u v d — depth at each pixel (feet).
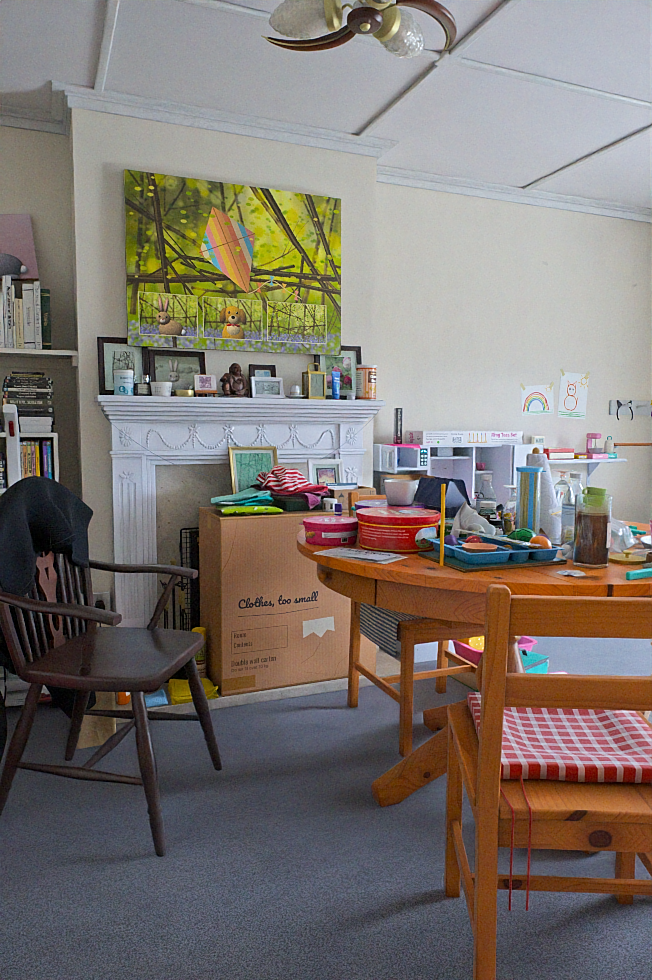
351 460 10.754
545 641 11.683
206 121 9.671
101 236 9.349
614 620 3.663
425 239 12.237
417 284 12.258
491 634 3.684
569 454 13.028
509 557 5.534
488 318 12.865
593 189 12.678
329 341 10.513
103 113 9.221
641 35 7.657
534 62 8.243
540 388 13.438
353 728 8.304
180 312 9.659
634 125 9.958
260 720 8.509
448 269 12.461
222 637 8.815
